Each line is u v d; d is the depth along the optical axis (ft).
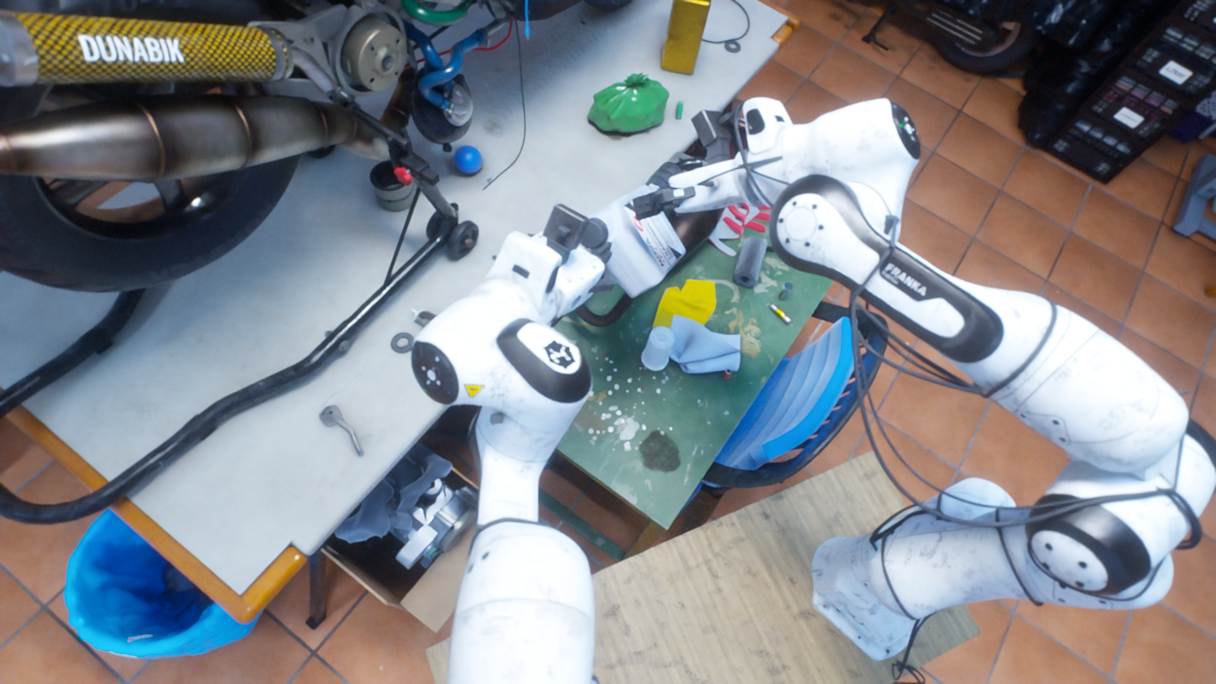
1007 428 7.145
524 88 5.133
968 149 8.941
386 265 4.317
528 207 4.646
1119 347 1.976
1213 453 2.077
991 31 8.604
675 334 4.538
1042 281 8.089
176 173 2.493
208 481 3.610
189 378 3.845
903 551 2.961
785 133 2.519
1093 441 1.947
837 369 4.422
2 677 5.177
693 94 5.312
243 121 2.646
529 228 4.570
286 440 3.753
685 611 3.912
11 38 1.855
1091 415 1.926
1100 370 1.924
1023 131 9.218
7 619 5.350
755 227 5.019
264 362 3.938
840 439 6.867
